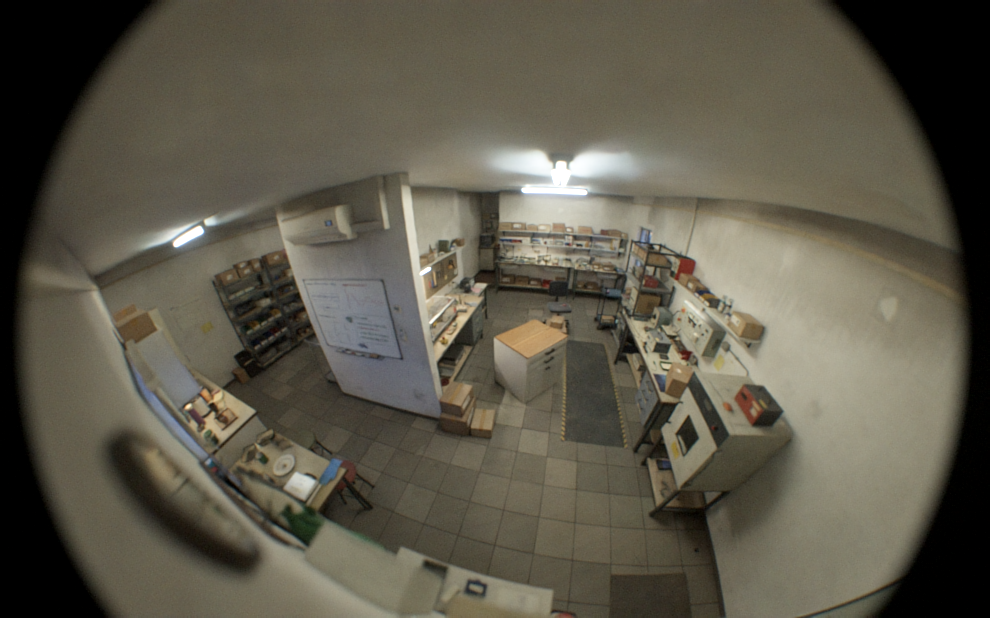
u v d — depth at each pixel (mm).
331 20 133
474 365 3902
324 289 2275
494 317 5347
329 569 432
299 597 190
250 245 3442
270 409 2936
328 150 661
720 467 1233
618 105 410
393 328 2279
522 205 5835
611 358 3949
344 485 1718
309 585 269
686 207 2662
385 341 2414
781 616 467
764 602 635
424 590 519
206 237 2609
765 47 99
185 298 2440
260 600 119
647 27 152
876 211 315
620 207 5222
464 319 3485
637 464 2272
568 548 1648
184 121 177
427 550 1659
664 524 1680
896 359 364
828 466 649
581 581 1402
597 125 573
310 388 3387
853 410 578
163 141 185
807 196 629
